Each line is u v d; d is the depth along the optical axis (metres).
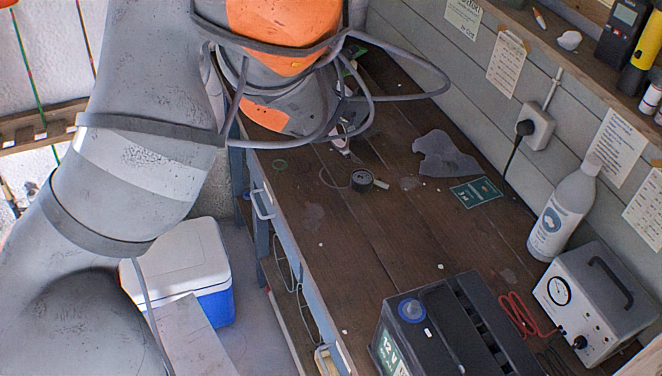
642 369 0.471
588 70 0.748
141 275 0.622
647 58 0.654
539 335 0.882
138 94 0.394
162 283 1.509
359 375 0.816
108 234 0.420
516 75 1.066
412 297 0.735
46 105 1.456
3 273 0.417
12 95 1.378
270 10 0.391
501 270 0.996
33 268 0.419
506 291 0.959
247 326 1.801
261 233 1.684
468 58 1.217
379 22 1.609
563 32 0.849
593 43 0.832
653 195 0.792
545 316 0.920
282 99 0.659
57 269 0.435
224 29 0.416
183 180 0.426
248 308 1.857
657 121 0.654
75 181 0.397
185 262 1.572
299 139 0.503
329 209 1.086
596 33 0.851
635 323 0.764
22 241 0.418
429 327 0.699
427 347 0.676
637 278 0.864
